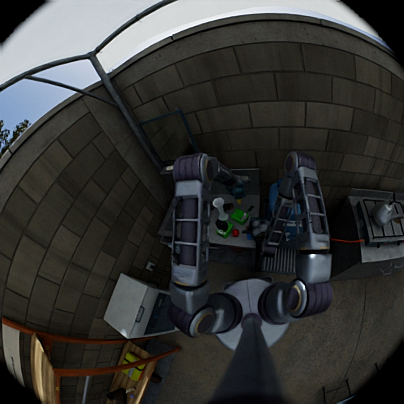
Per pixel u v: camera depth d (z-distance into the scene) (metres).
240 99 0.832
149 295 0.978
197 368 1.067
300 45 0.378
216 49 0.588
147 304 0.951
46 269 0.613
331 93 0.519
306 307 0.274
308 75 0.511
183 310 0.384
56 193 0.717
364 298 0.758
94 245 0.988
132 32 0.489
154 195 1.635
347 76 0.352
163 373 1.009
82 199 0.900
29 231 0.537
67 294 0.716
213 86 0.813
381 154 0.541
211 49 0.593
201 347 1.246
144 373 0.775
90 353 0.703
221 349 1.171
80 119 0.794
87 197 0.937
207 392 0.799
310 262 0.325
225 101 0.877
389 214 0.414
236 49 0.555
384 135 0.423
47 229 0.656
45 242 0.635
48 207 0.667
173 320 0.392
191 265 0.405
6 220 0.390
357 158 0.731
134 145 1.319
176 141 1.044
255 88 0.733
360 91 0.360
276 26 0.338
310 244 0.347
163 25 0.456
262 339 0.153
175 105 1.000
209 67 0.702
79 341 0.601
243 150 1.174
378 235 0.502
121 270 1.217
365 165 0.720
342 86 0.430
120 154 1.190
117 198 1.194
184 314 0.379
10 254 0.389
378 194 0.652
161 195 1.747
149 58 0.701
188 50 0.625
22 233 0.491
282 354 0.892
